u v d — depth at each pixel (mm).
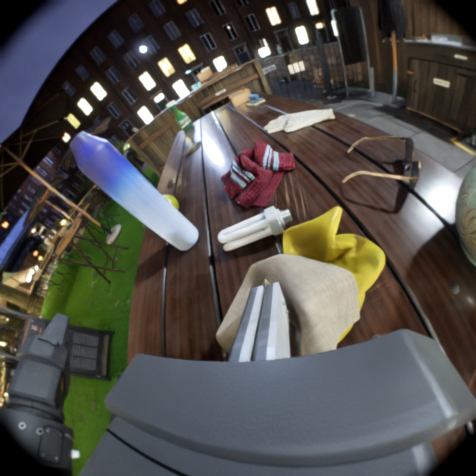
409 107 1141
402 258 170
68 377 113
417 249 163
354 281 151
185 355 230
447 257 134
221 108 1177
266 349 51
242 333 64
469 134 711
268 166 367
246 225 278
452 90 564
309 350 111
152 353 254
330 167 315
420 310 130
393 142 271
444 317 107
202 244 354
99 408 898
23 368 63
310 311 126
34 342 84
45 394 62
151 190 265
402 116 1256
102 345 1187
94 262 2661
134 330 303
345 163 302
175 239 329
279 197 331
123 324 1379
